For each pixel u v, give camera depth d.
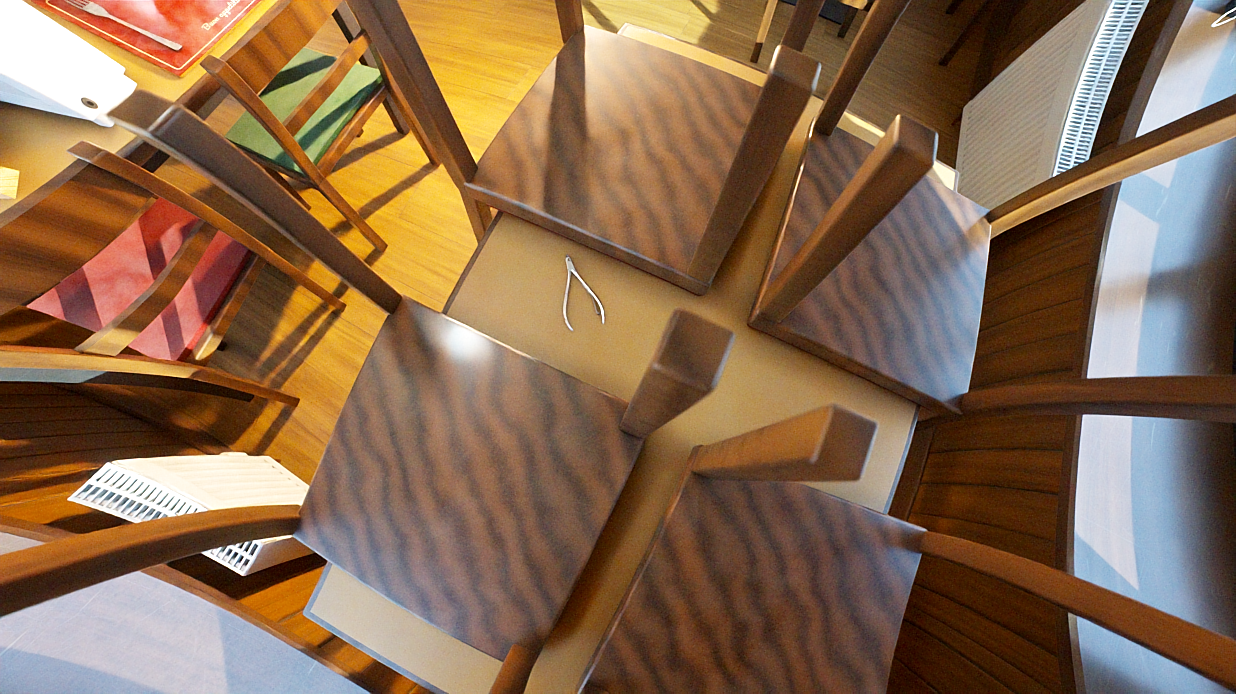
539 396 0.629
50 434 1.069
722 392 0.699
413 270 1.536
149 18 0.899
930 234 0.702
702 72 0.777
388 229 1.576
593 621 0.608
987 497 0.963
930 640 0.942
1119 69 1.182
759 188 0.427
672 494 0.630
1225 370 0.855
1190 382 0.401
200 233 0.863
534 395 0.629
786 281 0.539
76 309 1.010
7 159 0.800
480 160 0.723
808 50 1.836
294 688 0.685
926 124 1.749
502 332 0.720
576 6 0.746
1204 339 0.872
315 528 0.571
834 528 0.581
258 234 1.577
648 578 0.567
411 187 1.620
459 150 0.652
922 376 0.637
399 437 0.611
